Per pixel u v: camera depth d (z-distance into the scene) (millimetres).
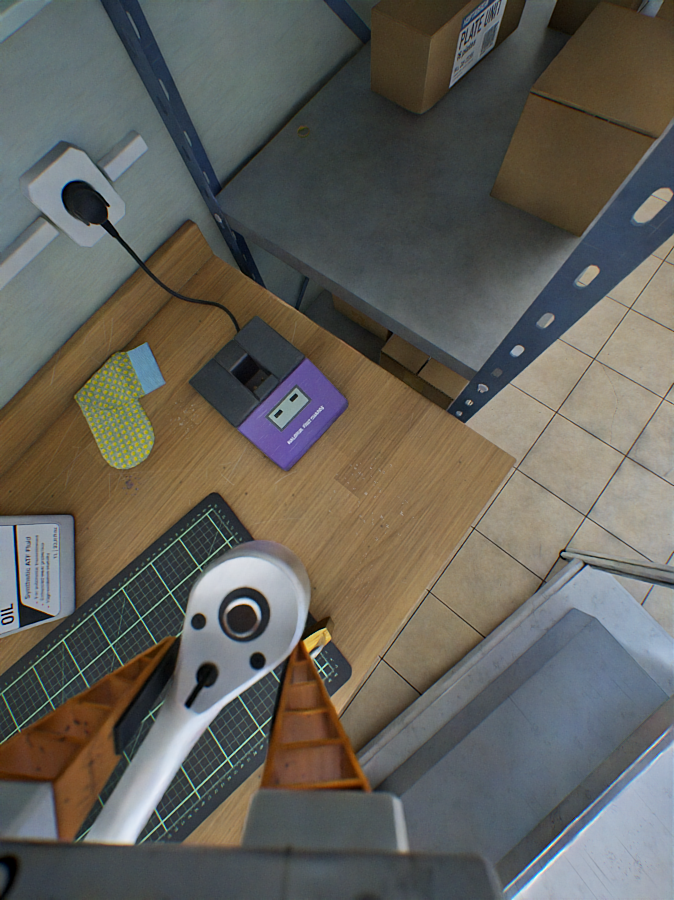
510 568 1189
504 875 495
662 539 1165
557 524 1208
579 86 323
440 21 406
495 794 845
